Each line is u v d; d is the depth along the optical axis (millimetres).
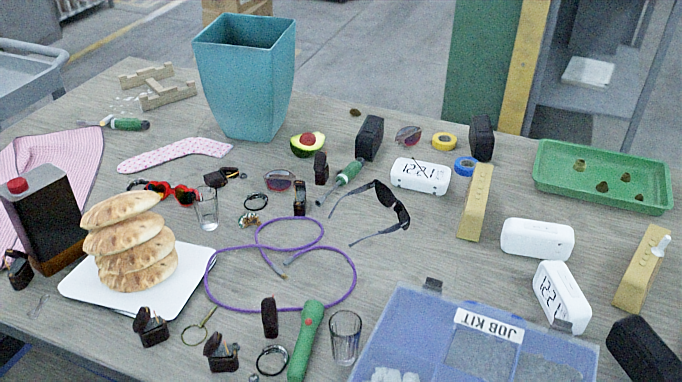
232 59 1305
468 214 1142
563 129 3060
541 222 1117
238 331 996
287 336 988
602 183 1313
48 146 1428
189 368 936
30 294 1063
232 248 1147
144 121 1524
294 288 1076
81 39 4013
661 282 1090
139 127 1517
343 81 3505
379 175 1366
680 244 1175
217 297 1058
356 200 1289
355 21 4293
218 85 1364
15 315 1023
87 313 1027
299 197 1228
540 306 1042
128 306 1017
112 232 992
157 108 1623
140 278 1037
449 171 1305
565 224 1225
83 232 1124
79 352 962
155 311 1008
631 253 1154
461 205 1276
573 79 2779
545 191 1313
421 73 3595
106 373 958
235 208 1266
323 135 1460
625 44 3177
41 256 1066
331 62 3721
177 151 1432
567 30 3288
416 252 1155
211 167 1391
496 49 2602
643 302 1042
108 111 1609
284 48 1363
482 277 1100
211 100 1401
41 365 1630
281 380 918
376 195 1304
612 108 2601
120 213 993
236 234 1197
